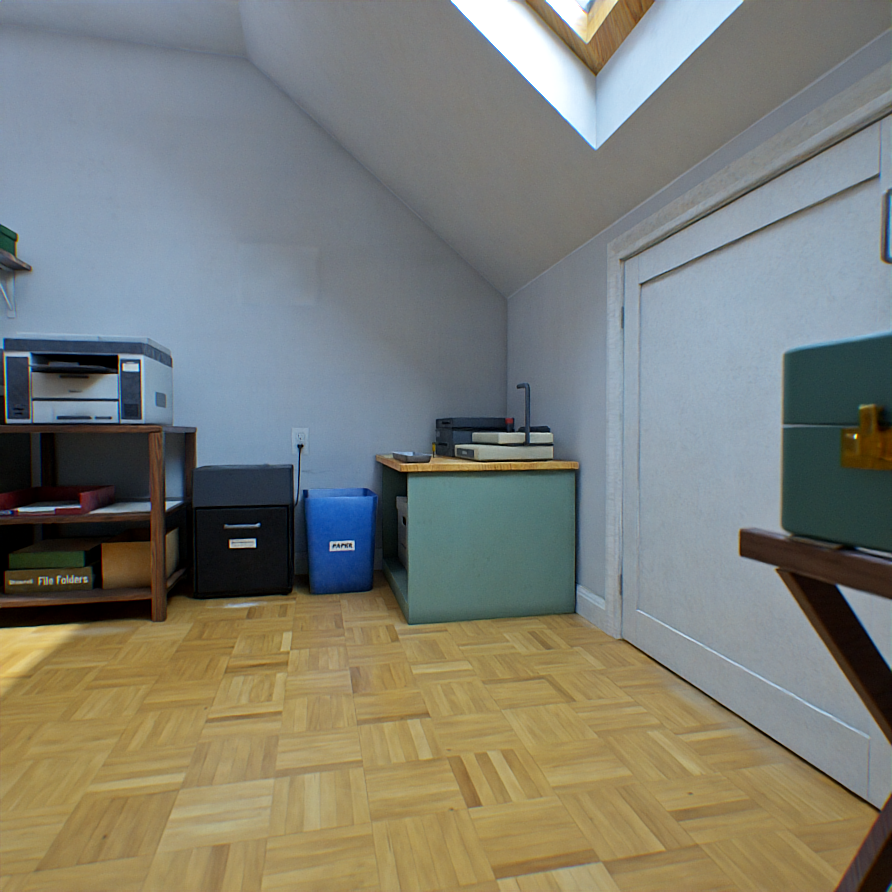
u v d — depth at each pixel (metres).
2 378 2.034
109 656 1.567
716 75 1.129
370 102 2.053
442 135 1.924
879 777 0.913
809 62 1.000
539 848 0.841
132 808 0.932
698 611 1.357
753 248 1.178
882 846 0.590
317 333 2.480
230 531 2.096
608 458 1.715
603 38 1.399
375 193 2.517
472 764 1.054
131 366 1.898
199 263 2.372
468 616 1.859
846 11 0.904
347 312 2.505
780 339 1.111
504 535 1.878
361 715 1.238
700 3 1.097
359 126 2.251
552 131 1.561
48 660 1.540
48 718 1.227
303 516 2.488
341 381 2.507
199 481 2.071
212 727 1.188
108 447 2.318
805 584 0.534
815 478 0.502
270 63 2.311
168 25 2.210
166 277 2.347
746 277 1.197
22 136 2.225
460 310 2.612
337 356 2.501
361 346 2.522
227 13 2.147
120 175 2.301
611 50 1.412
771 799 0.952
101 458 2.314
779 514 1.117
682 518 1.413
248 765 1.052
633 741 1.132
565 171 1.661
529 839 0.860
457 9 1.427
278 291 2.442
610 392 1.704
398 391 2.562
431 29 1.548
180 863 0.813
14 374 1.827
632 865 0.808
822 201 1.017
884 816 0.604
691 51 1.124
